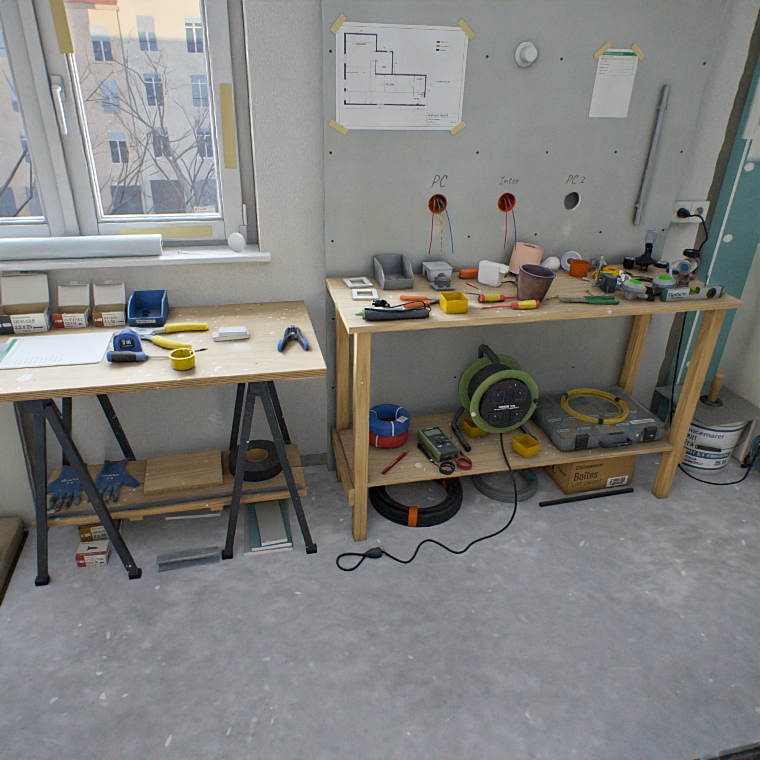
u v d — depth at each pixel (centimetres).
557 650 182.7
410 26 185.9
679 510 241.9
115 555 211.6
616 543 224.2
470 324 186.5
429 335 237.1
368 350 186.0
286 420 247.7
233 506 201.8
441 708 165.3
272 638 183.5
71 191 199.0
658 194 231.6
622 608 197.5
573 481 245.5
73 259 199.9
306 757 152.8
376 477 212.9
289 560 211.8
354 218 209.3
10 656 175.7
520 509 239.5
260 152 198.9
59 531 221.3
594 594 202.4
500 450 229.9
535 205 222.2
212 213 214.3
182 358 176.3
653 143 219.4
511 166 213.4
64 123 185.7
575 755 155.3
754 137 230.0
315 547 214.7
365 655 179.2
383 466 218.7
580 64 202.8
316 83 193.3
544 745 157.3
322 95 195.3
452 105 199.3
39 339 186.6
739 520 237.7
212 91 195.2
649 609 197.5
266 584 202.0
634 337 253.7
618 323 255.1
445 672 175.0
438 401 252.5
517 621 191.7
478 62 195.2
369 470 216.4
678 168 228.5
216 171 207.1
